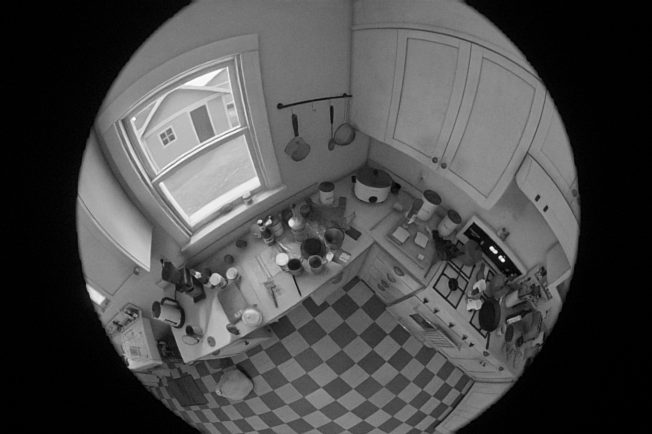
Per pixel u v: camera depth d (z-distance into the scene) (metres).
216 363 0.827
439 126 0.594
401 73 0.554
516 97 0.168
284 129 0.815
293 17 0.334
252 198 0.928
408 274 0.909
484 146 0.444
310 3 0.283
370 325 1.386
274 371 1.024
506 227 0.644
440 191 1.070
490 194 0.510
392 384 0.888
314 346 1.251
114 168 0.207
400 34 0.376
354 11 0.387
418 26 0.273
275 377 0.976
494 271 0.754
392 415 0.576
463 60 0.267
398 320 1.232
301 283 0.861
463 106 0.424
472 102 0.375
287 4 0.250
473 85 0.317
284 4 0.244
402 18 0.289
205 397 0.517
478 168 0.524
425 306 0.858
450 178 0.687
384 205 1.244
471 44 0.174
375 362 1.101
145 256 0.361
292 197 1.188
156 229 0.545
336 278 1.002
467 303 0.681
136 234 0.342
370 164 1.546
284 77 0.594
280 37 0.407
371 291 1.638
